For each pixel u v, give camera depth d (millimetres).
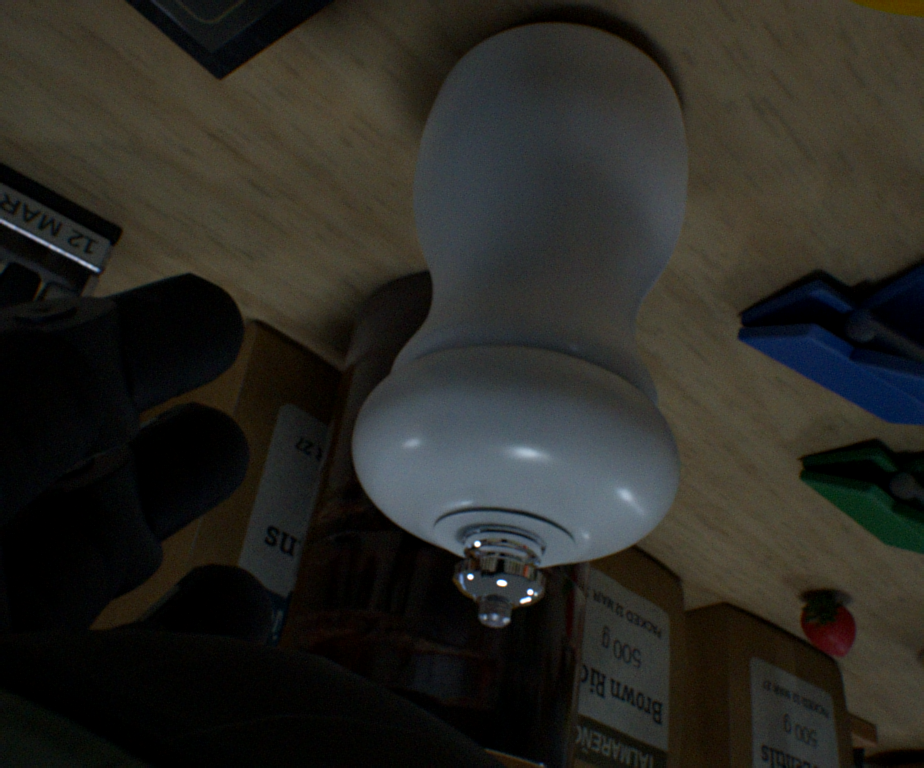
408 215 244
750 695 434
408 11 190
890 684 528
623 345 154
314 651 211
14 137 239
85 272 258
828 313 244
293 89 212
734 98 198
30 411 82
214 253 269
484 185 168
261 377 287
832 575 407
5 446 78
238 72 210
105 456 111
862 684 535
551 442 137
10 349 86
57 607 93
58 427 85
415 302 257
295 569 238
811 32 182
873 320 234
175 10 178
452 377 140
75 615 96
